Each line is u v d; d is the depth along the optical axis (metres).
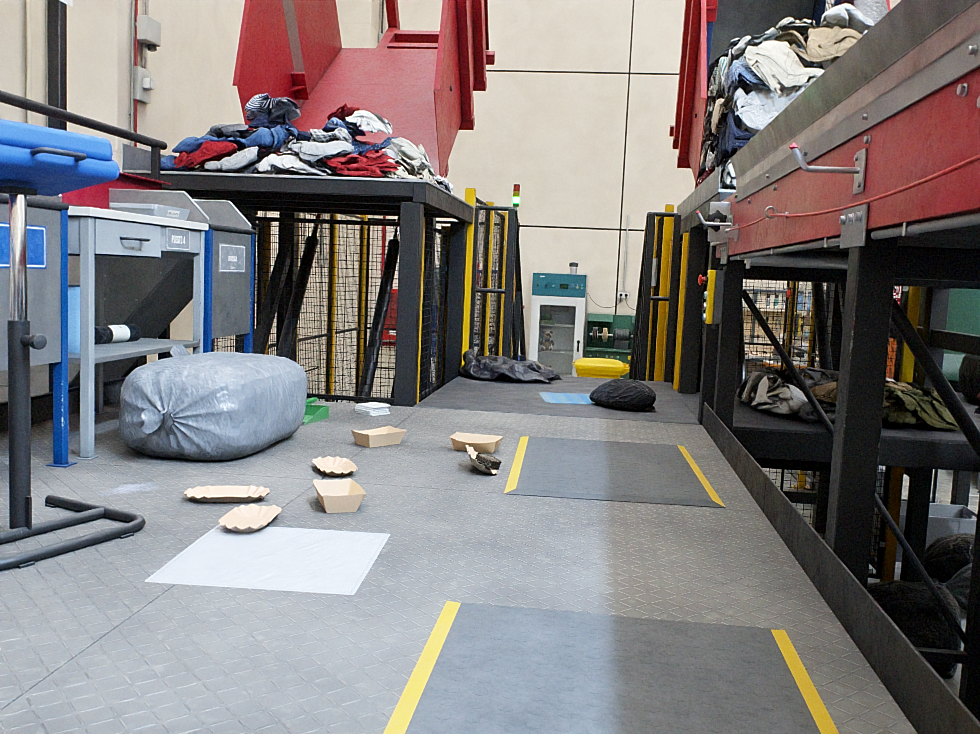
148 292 3.553
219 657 1.386
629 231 11.939
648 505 2.449
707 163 4.600
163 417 2.639
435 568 1.849
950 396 1.723
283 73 5.829
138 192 3.519
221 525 2.007
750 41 3.972
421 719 1.199
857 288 1.704
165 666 1.347
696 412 4.261
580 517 2.294
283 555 1.886
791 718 1.247
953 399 1.723
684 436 3.578
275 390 2.878
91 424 2.704
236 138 4.163
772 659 1.441
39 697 1.235
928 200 1.345
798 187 2.257
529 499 2.456
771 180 2.596
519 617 1.573
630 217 11.920
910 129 1.443
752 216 2.932
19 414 1.895
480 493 2.499
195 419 2.658
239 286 3.814
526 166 12.017
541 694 1.286
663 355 6.056
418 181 4.001
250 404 2.721
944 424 3.983
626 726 1.205
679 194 11.819
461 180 12.135
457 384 4.926
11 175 1.804
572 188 11.973
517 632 1.506
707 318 3.523
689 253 4.912
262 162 4.116
